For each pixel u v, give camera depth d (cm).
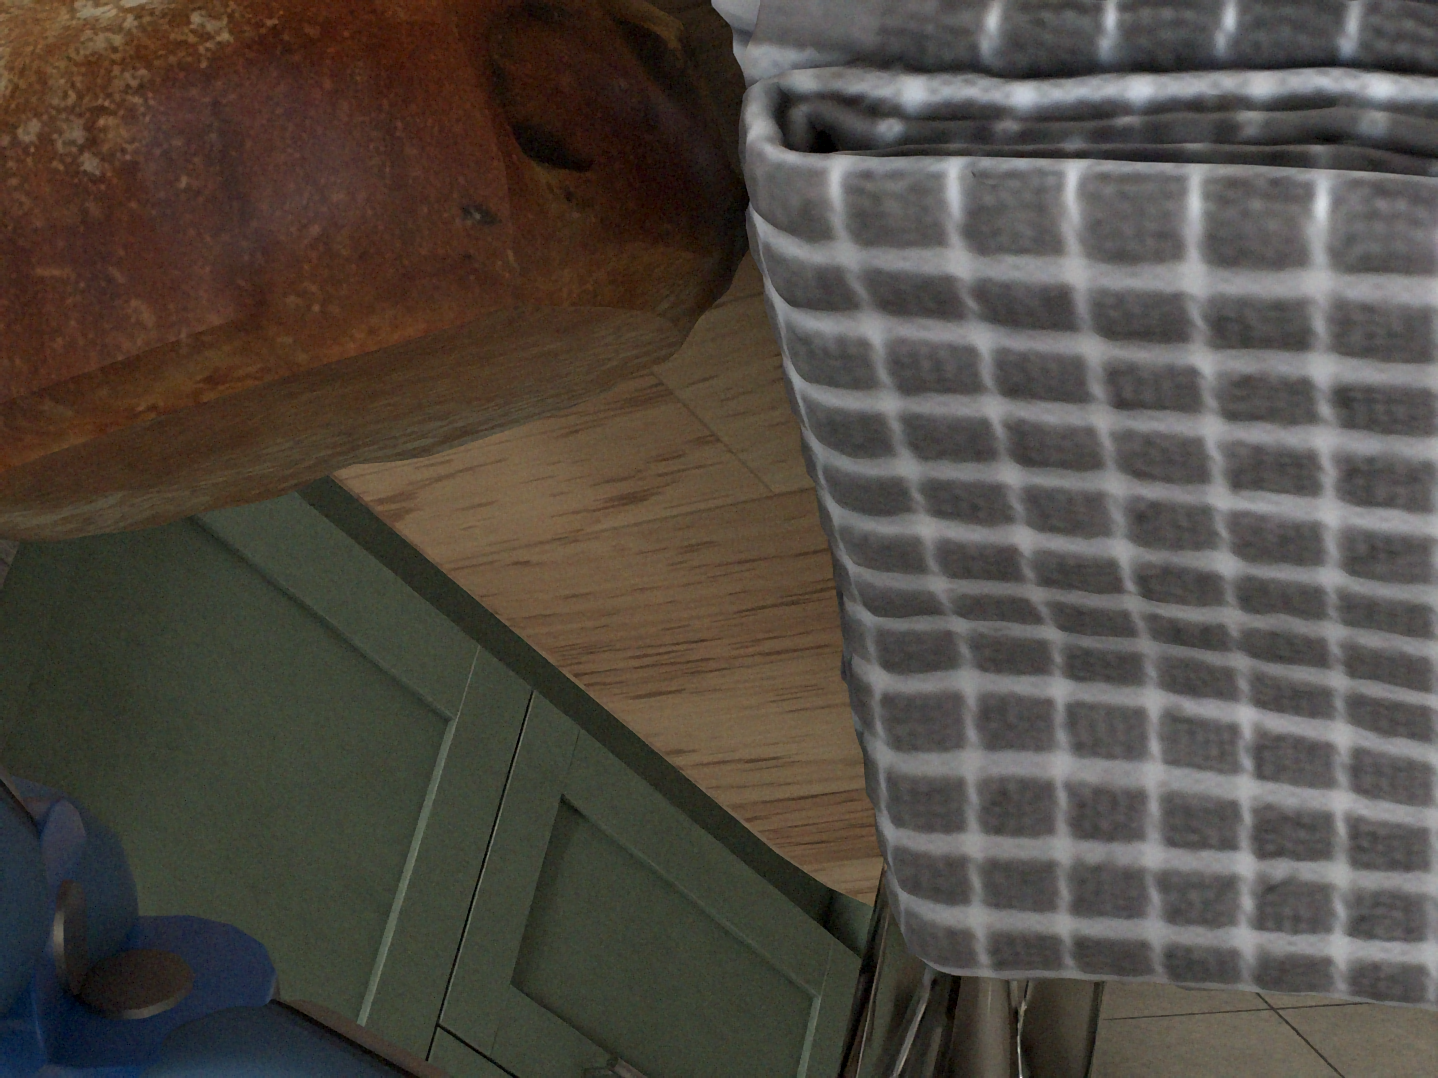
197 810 184.2
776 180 25.4
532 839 210.4
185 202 26.2
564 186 27.1
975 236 25.1
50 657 176.1
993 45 25.6
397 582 202.7
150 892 179.7
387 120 26.4
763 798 49.4
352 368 27.2
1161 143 25.0
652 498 41.6
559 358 30.3
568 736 215.9
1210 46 25.3
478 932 203.7
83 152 26.2
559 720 215.3
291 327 26.4
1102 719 32.0
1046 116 25.4
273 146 26.3
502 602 45.4
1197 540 28.1
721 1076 226.1
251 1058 14.9
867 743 33.4
